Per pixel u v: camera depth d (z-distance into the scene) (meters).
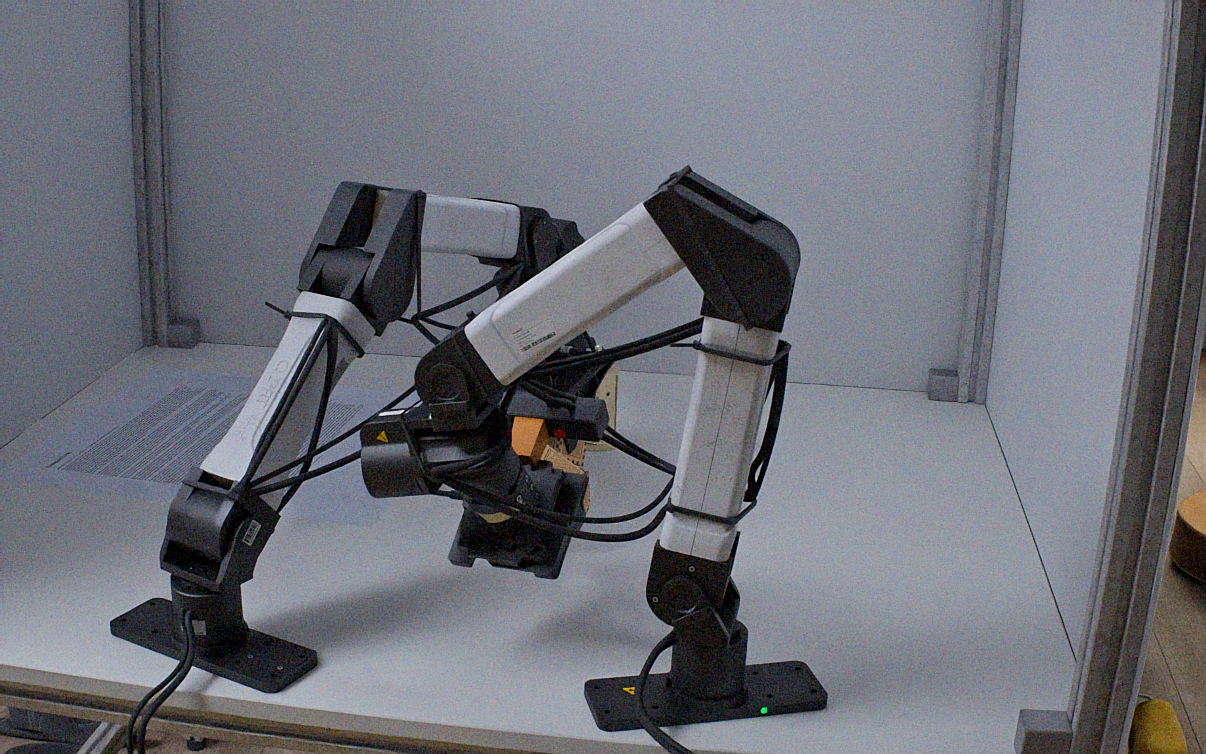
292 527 1.531
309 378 1.285
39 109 1.745
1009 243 1.847
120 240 2.022
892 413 1.930
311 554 1.469
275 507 1.265
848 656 1.293
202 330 2.152
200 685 1.210
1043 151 1.629
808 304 2.008
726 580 1.142
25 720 2.344
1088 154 1.381
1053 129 1.571
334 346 1.282
